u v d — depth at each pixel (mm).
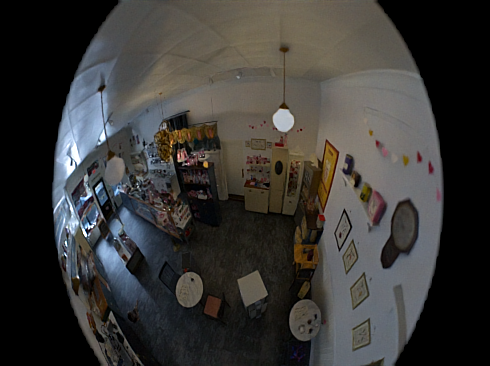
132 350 602
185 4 253
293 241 3601
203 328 1968
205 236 3879
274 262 3171
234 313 2274
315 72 1669
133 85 897
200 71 1742
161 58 748
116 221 4079
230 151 4299
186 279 2113
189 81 2215
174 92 2821
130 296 1952
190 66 1347
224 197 5134
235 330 1998
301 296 1992
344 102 1492
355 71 837
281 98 3025
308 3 263
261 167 4192
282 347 1658
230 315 2239
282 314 2187
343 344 728
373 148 891
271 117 3359
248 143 3912
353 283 1037
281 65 1727
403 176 412
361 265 968
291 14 419
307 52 983
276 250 3437
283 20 515
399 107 318
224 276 2937
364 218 1070
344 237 1521
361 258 1000
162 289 2456
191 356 1446
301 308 1663
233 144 4148
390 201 609
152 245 3454
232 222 4308
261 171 4167
